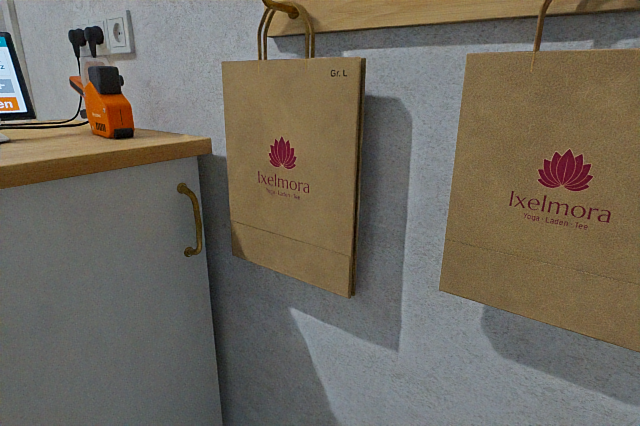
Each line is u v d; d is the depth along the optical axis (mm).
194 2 692
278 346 795
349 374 694
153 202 676
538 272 414
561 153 377
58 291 577
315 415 780
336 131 526
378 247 589
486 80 401
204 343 836
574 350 459
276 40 606
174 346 772
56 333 585
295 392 800
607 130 351
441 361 573
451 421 589
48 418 599
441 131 489
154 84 825
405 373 618
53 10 1011
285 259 642
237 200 681
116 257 640
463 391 563
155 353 738
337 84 508
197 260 778
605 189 363
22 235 526
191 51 729
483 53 397
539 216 402
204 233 851
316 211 580
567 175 378
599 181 364
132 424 726
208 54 704
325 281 601
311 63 524
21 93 681
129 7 811
